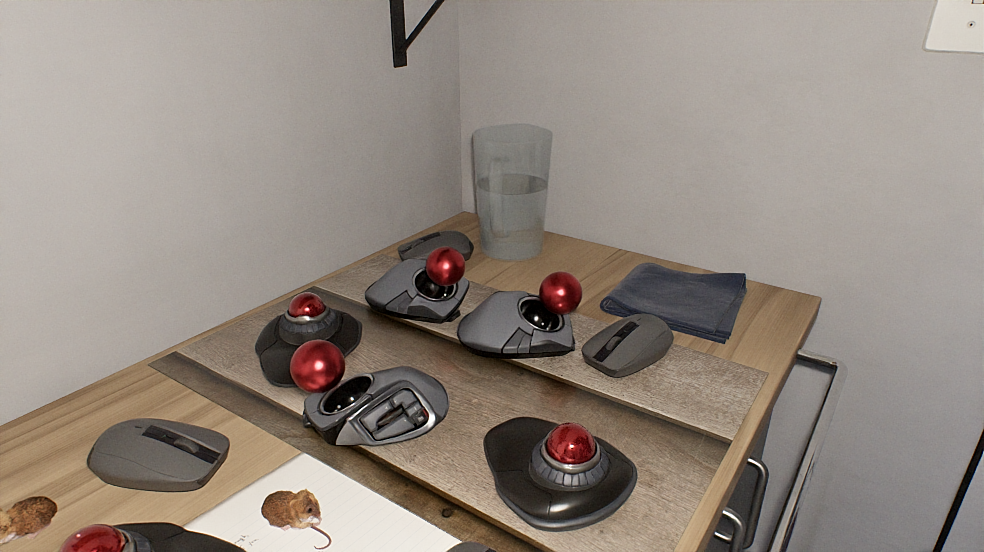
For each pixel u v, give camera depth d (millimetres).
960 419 769
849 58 701
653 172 873
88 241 604
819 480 899
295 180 784
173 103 638
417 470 513
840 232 769
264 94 720
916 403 791
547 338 652
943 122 676
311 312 656
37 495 492
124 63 592
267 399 597
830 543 925
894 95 691
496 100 973
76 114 570
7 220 547
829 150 744
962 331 735
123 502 486
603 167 912
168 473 486
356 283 815
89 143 584
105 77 582
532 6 886
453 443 542
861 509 880
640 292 773
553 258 893
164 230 662
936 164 692
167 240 668
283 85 737
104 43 574
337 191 845
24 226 558
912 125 691
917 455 812
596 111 888
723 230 848
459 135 1031
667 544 449
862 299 782
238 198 725
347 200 864
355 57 814
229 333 703
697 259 883
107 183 605
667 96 826
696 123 818
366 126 859
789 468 918
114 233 622
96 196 600
